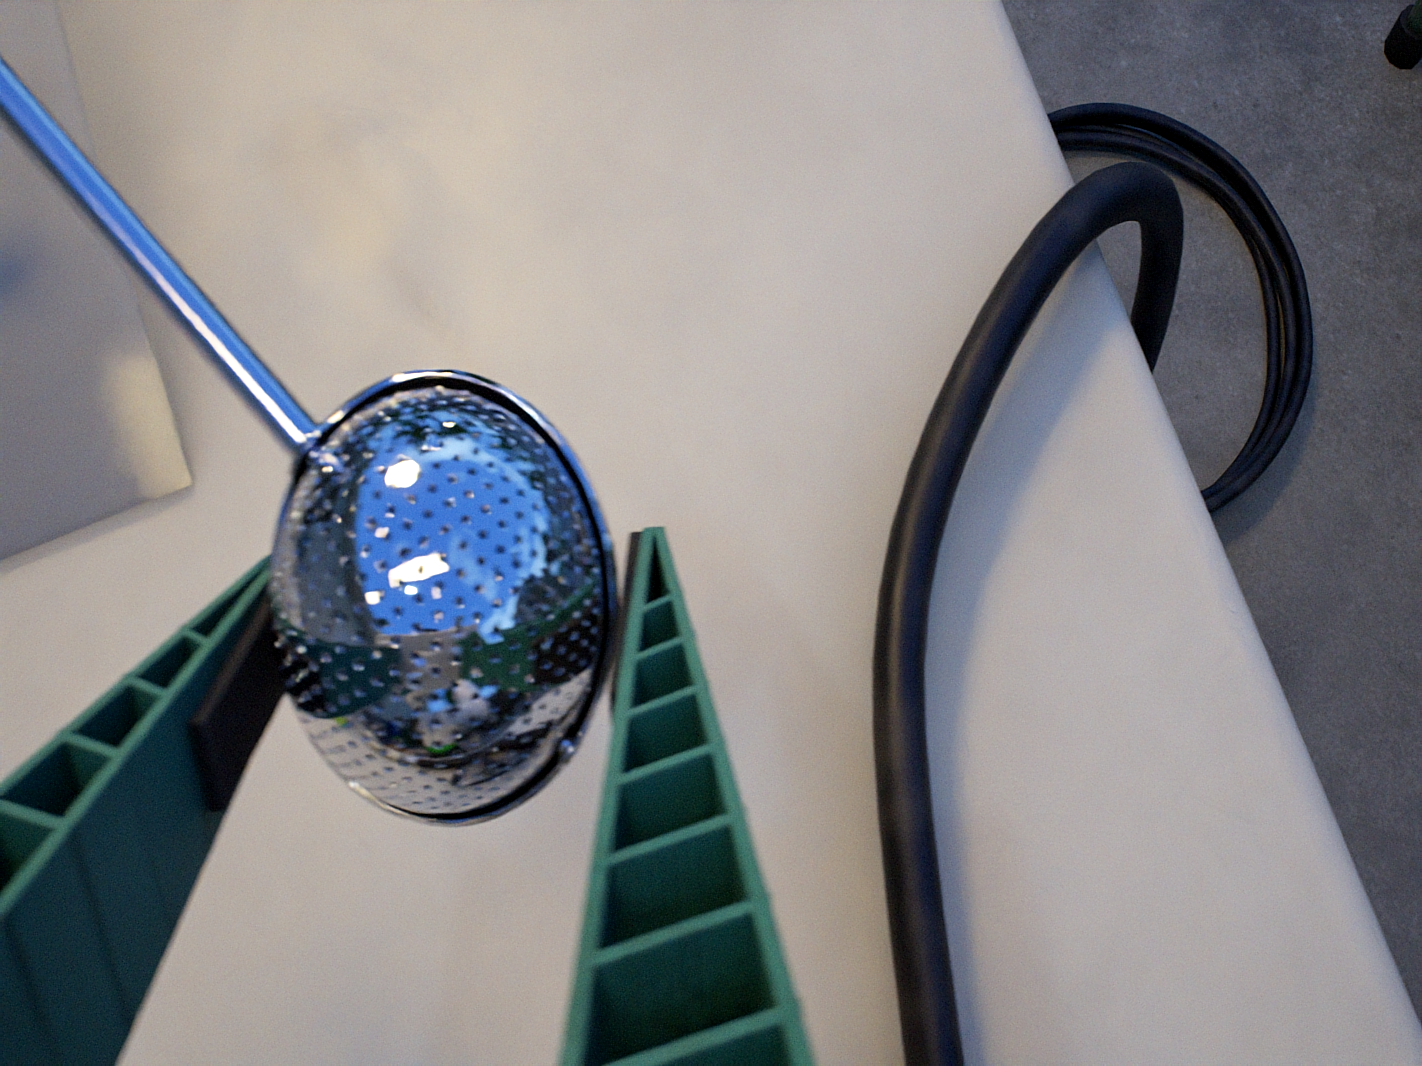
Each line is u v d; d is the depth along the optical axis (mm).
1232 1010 233
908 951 218
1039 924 240
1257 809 246
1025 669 258
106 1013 106
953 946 239
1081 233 273
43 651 269
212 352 135
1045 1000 235
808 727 255
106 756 111
